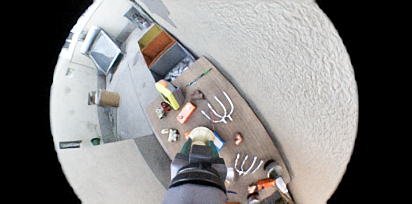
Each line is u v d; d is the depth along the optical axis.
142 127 1.555
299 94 0.093
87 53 1.094
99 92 1.248
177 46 0.792
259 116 0.395
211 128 0.400
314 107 0.070
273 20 0.052
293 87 0.100
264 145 0.337
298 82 0.084
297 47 0.051
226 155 0.377
